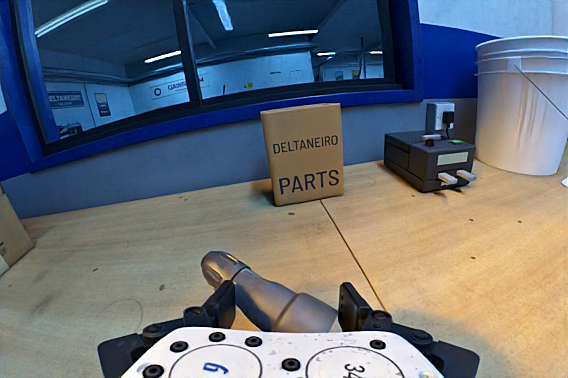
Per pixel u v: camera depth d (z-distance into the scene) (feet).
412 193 1.319
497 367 0.319
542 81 0.901
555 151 1.007
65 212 1.913
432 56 1.697
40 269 0.957
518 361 0.302
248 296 0.430
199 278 0.893
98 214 1.737
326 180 1.410
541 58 0.848
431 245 0.841
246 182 1.990
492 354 0.355
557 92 0.851
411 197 1.274
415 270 0.738
